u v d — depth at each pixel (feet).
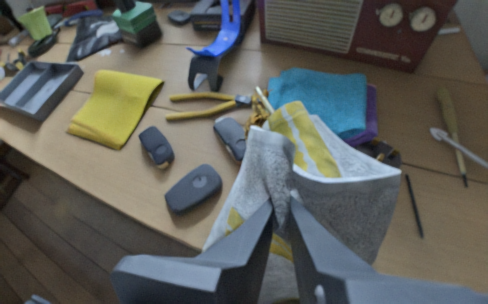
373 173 0.428
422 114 0.837
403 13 0.801
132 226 3.896
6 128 1.550
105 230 3.960
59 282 3.552
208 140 1.041
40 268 3.775
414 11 0.772
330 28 1.034
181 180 0.898
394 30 0.870
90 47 1.885
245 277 0.212
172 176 0.980
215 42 1.359
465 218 0.596
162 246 3.577
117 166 1.080
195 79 1.297
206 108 1.152
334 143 0.504
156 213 0.899
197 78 1.287
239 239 0.256
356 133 0.783
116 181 1.032
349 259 0.190
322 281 0.169
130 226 3.904
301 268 0.250
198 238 0.804
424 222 0.628
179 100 1.230
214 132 1.058
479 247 0.544
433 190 0.670
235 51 1.364
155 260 0.171
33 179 5.136
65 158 1.199
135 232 3.819
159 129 1.148
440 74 0.920
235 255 0.226
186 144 1.057
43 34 2.154
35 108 1.569
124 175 1.041
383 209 0.325
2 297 3.582
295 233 0.285
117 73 1.387
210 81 1.145
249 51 1.335
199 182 0.880
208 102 1.172
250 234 0.263
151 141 1.048
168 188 0.952
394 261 0.596
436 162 0.717
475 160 0.643
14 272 3.830
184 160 1.011
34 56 2.148
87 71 1.674
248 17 1.439
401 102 0.895
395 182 0.336
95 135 1.213
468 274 0.519
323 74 1.041
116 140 1.153
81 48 1.891
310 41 1.159
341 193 0.325
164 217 0.882
